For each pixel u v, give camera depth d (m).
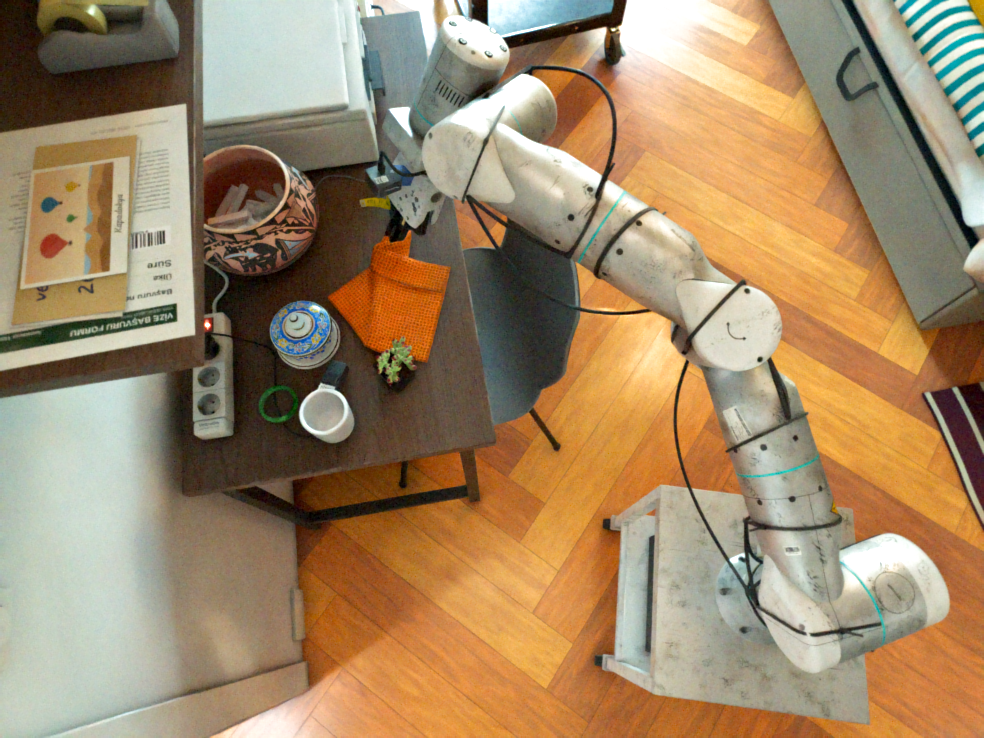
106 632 0.845
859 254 2.110
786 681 1.116
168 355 0.608
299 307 1.133
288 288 1.220
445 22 0.809
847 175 2.228
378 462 1.098
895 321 2.020
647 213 0.739
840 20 2.095
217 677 1.150
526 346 1.472
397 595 1.719
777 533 0.785
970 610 1.705
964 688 1.636
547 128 0.854
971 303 1.786
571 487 1.826
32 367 0.604
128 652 0.887
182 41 0.757
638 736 1.596
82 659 0.788
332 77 1.190
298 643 1.647
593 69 2.408
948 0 1.679
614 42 2.309
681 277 0.722
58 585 0.766
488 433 1.114
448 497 1.687
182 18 0.771
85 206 0.665
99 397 0.917
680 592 1.170
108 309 0.623
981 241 1.649
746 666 1.125
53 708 0.724
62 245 0.647
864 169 2.090
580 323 2.017
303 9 1.255
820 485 0.776
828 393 1.931
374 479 1.835
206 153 1.217
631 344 1.991
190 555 1.122
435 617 1.698
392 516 1.796
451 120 0.733
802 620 0.764
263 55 1.211
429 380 1.151
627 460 1.855
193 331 0.617
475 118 0.742
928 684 1.639
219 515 1.275
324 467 1.092
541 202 0.743
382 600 1.714
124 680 0.868
